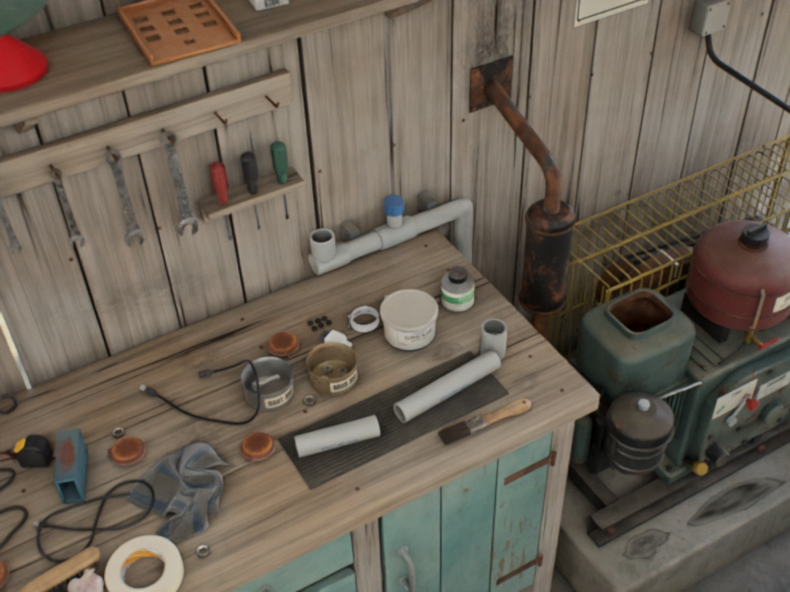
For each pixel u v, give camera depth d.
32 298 1.993
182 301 2.193
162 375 2.130
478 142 2.360
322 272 2.227
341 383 2.051
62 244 1.953
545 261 2.274
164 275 2.125
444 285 2.211
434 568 2.188
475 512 2.131
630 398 2.229
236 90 1.918
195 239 2.110
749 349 2.434
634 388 2.305
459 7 2.095
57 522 1.871
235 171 2.057
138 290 2.114
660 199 2.863
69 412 2.064
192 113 1.900
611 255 2.910
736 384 2.394
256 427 2.021
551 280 2.312
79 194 1.906
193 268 2.154
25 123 1.570
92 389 2.107
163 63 1.603
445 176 2.371
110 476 1.944
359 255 2.260
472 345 2.166
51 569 1.760
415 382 2.089
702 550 2.567
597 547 2.560
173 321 2.215
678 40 2.499
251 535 1.838
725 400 2.403
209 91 1.920
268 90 1.955
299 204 2.197
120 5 1.726
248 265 2.228
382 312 2.137
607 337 2.288
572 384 2.078
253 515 1.870
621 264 2.752
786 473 2.707
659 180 2.807
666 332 2.285
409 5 1.902
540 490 2.219
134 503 1.894
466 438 1.985
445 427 2.006
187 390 2.098
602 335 2.295
